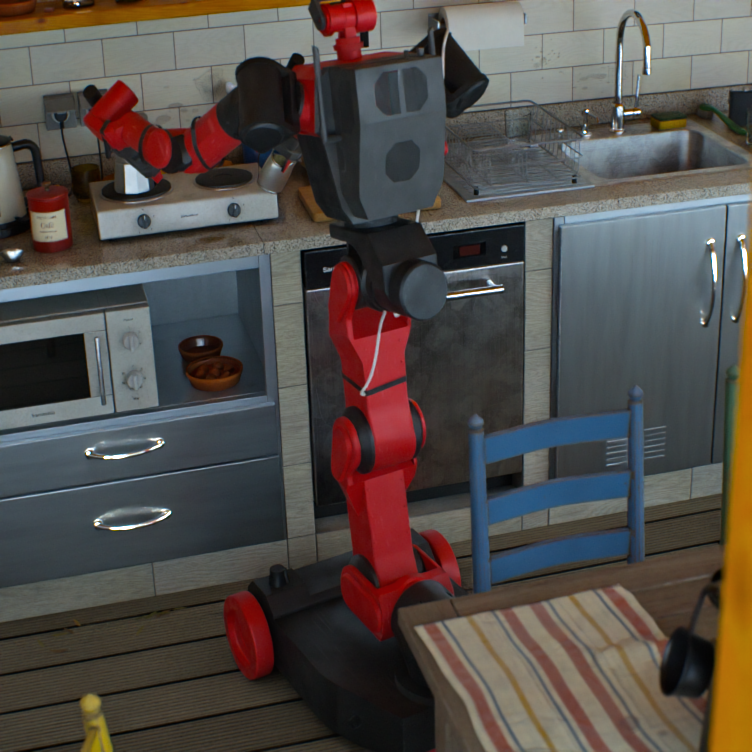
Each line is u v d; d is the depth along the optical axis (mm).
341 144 2874
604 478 2794
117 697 3475
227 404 3714
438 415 3881
